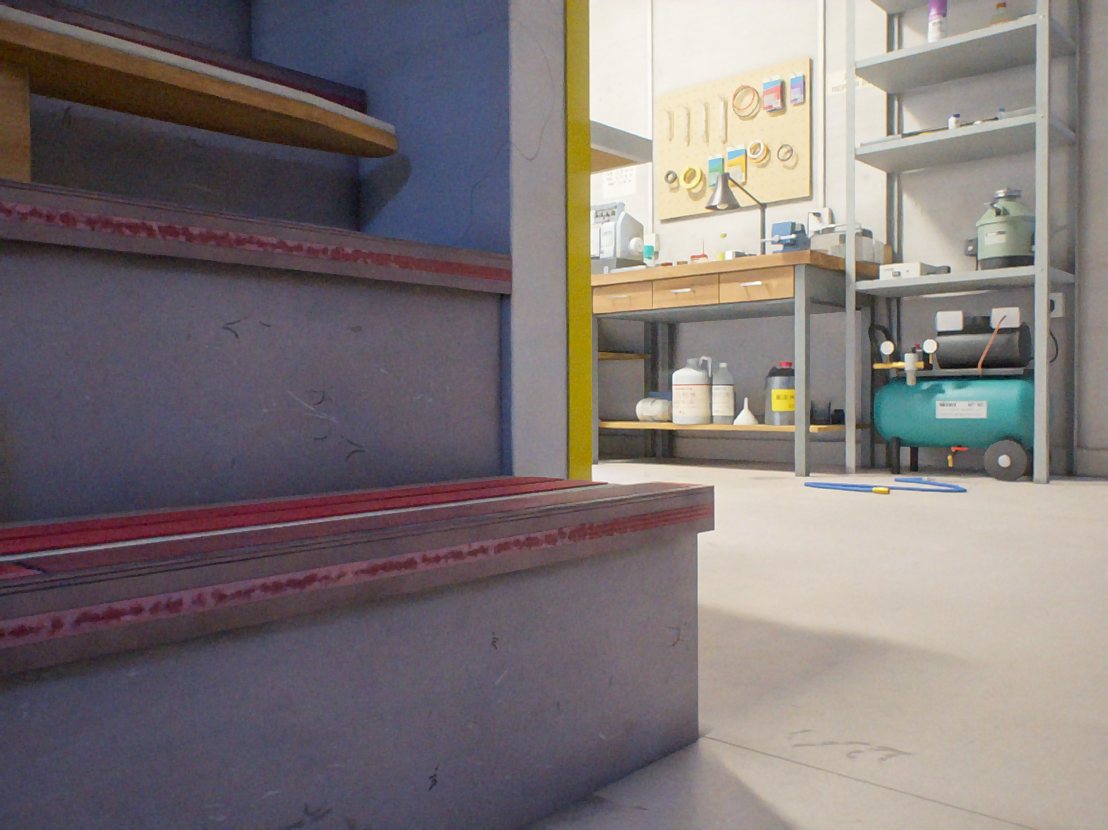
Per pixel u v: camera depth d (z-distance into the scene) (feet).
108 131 2.978
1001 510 7.887
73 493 2.160
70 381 2.152
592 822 2.172
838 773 2.442
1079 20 10.938
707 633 3.885
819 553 5.819
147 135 3.071
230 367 2.447
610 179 15.729
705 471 12.118
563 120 3.334
